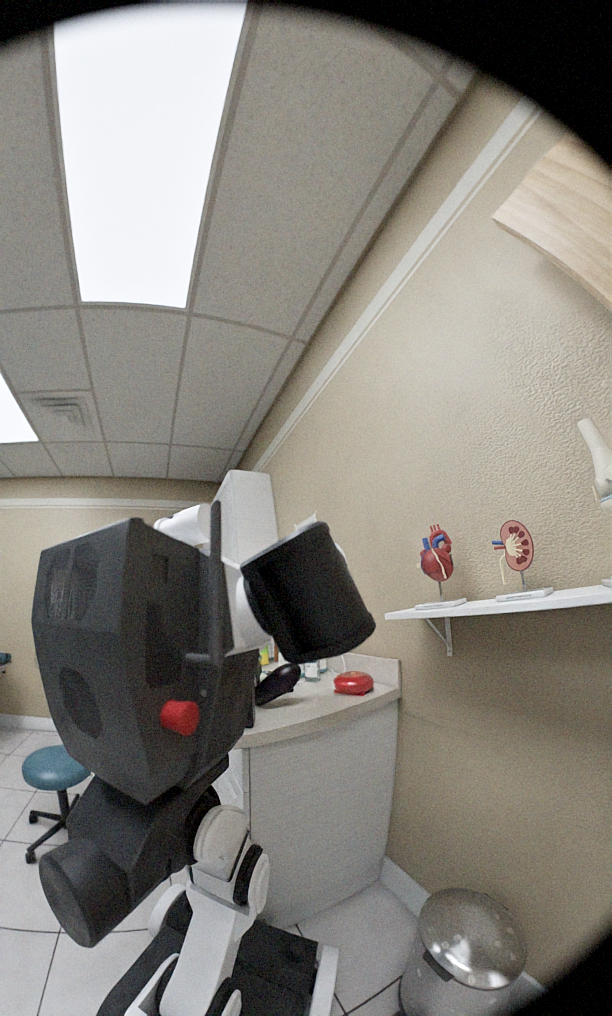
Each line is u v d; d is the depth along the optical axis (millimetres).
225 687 268
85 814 206
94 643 200
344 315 871
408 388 649
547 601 230
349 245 622
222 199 499
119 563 203
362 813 549
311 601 258
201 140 302
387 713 661
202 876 312
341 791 560
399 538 755
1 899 347
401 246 483
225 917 262
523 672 332
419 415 628
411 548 705
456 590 540
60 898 115
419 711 593
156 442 2121
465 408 473
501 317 305
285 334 1133
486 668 423
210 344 1212
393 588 775
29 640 2027
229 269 788
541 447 305
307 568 259
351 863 487
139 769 178
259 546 1643
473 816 322
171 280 828
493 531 438
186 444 2183
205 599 284
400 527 751
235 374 1440
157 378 1436
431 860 362
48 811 885
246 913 263
